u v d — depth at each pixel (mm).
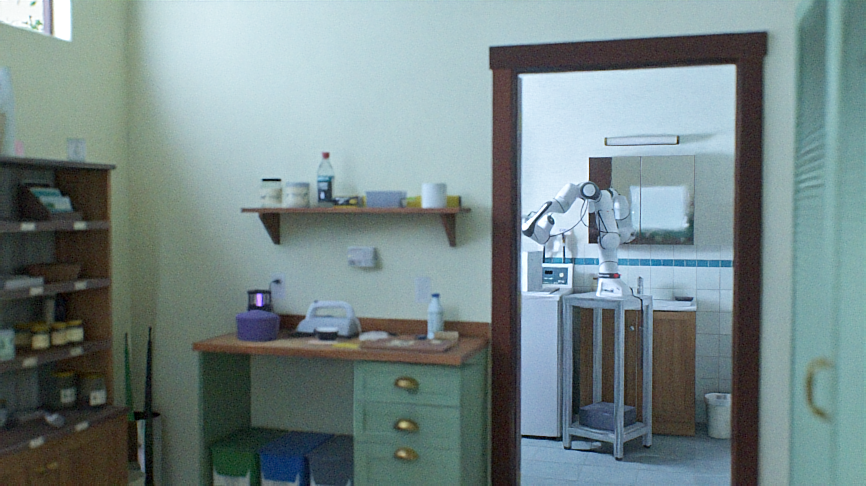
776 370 3352
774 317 3348
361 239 3835
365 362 3359
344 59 3831
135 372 4198
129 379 3933
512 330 3652
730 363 5790
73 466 3308
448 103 3699
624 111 5942
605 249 5183
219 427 3732
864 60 1925
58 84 3700
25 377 3513
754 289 3351
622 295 5067
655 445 5284
